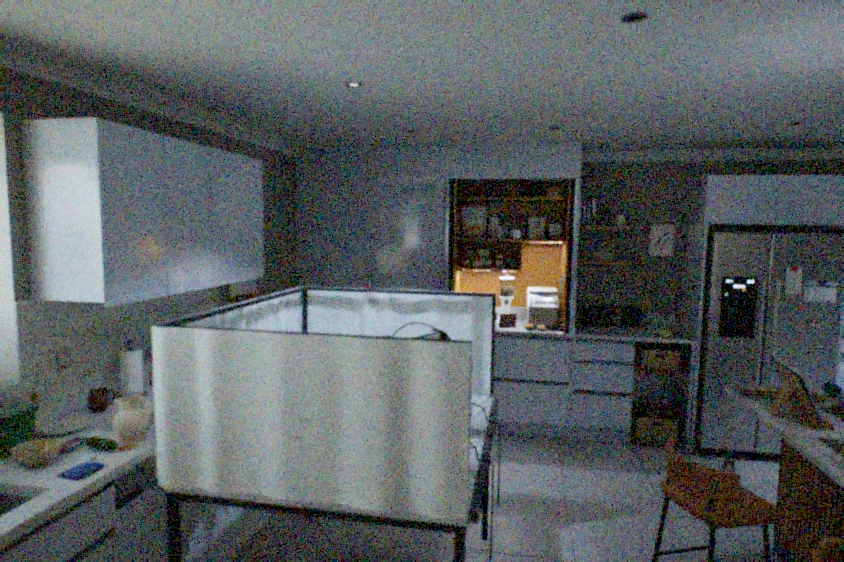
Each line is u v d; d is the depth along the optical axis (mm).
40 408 2374
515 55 2220
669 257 4923
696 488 2238
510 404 4733
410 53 2211
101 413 2528
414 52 2198
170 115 3166
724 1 1670
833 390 2931
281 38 2053
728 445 4303
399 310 3191
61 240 2267
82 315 2584
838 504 2479
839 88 2666
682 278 4819
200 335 1917
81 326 2581
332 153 4850
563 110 3246
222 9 1782
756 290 4157
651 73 2451
